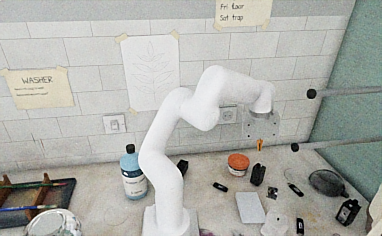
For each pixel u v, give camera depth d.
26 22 0.748
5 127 0.916
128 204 0.868
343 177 0.994
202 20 0.827
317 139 1.134
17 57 0.795
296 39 0.917
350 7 0.886
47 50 0.799
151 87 0.923
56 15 0.751
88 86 0.884
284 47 0.926
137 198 0.881
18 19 0.740
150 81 0.910
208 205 0.864
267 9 0.841
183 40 0.852
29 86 0.848
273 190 0.917
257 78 0.978
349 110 0.938
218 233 0.768
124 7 0.769
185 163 1.001
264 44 0.907
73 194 0.909
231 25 0.850
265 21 0.861
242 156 1.014
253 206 0.830
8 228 0.783
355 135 0.919
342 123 0.978
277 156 1.108
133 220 0.810
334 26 0.914
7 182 0.898
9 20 0.738
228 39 0.876
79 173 1.009
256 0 0.819
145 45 0.838
